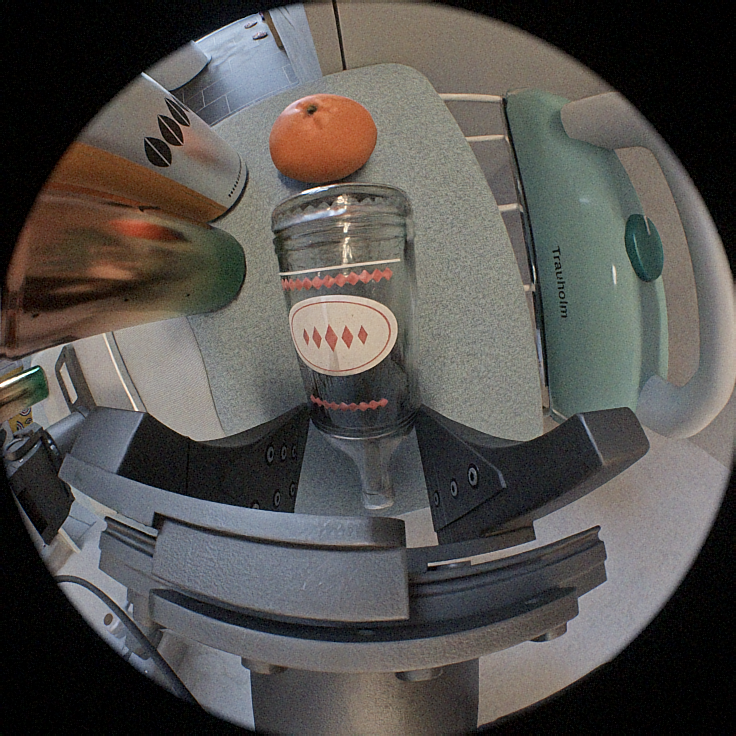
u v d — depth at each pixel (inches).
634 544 4.37
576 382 5.47
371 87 4.12
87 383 6.28
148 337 6.22
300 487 7.60
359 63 3.77
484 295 5.85
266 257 5.66
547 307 5.94
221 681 3.65
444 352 6.29
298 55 5.14
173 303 3.59
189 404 6.82
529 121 3.74
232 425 7.01
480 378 6.46
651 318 3.60
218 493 2.01
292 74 25.26
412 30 2.39
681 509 3.66
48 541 2.04
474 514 2.69
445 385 6.53
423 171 4.98
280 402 6.75
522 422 6.84
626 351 3.99
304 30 2.31
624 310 3.75
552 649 3.06
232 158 3.98
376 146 4.79
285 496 3.89
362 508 7.81
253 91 26.25
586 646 2.41
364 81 4.03
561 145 3.32
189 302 4.07
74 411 6.29
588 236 3.88
